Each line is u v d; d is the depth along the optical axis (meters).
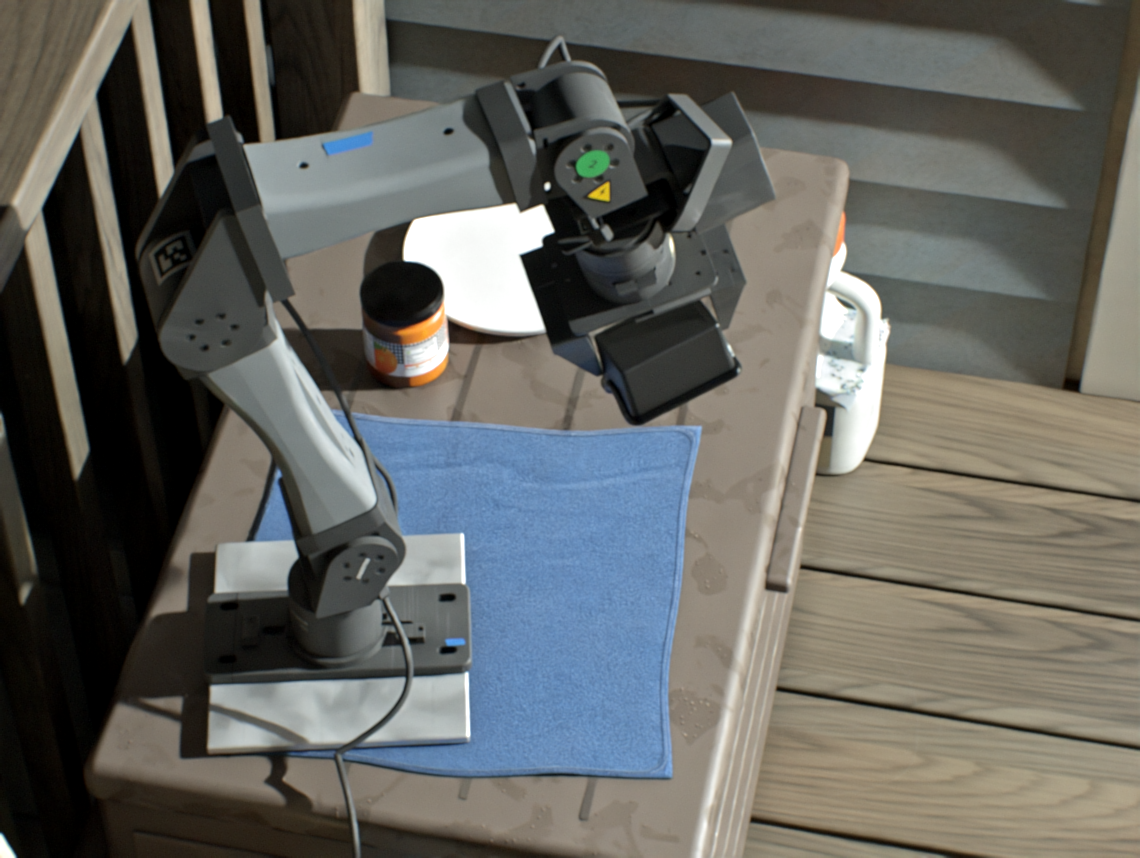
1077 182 2.712
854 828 2.561
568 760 1.954
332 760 1.960
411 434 2.158
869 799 2.582
